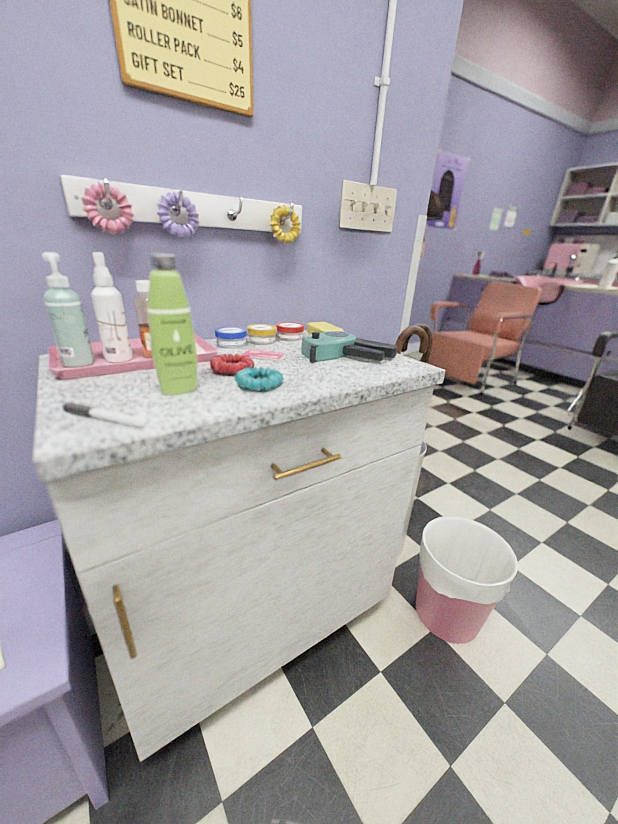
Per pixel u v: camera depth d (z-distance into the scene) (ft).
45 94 1.992
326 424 2.184
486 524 5.188
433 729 2.952
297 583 2.681
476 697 3.177
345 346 2.657
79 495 1.512
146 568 1.853
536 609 3.991
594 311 10.023
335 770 2.695
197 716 2.625
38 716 1.935
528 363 11.798
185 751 2.752
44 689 1.788
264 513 2.185
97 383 2.008
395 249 3.799
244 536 2.166
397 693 3.171
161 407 1.769
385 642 3.568
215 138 2.508
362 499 2.730
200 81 2.312
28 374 2.437
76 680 2.362
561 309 10.705
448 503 5.574
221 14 2.245
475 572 3.887
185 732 2.854
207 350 2.630
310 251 3.252
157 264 1.638
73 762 2.168
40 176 2.102
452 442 7.362
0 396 2.400
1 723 1.714
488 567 3.736
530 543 4.893
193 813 2.467
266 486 2.105
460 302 13.322
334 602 3.114
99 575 1.716
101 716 2.926
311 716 2.987
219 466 1.858
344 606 3.247
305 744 2.822
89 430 1.529
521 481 6.218
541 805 2.593
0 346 2.299
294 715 2.987
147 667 2.140
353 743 2.842
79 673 2.503
